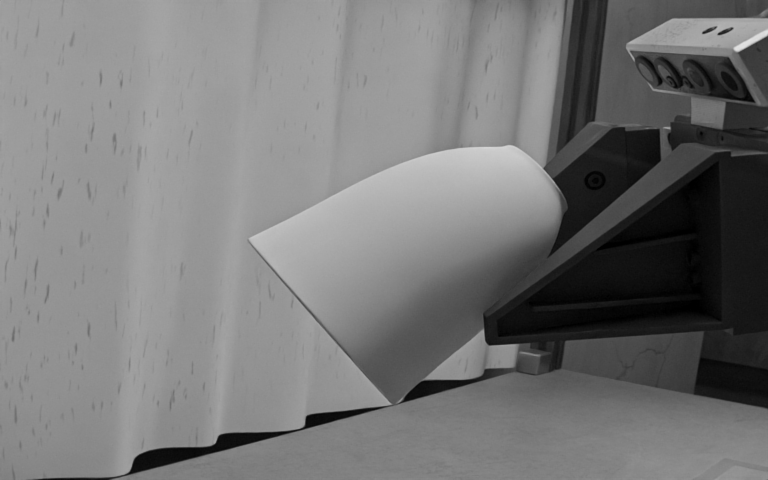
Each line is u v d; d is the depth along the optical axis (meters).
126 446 0.789
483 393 1.148
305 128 0.918
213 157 0.845
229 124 0.847
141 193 0.769
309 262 0.347
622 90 1.662
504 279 0.360
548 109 1.252
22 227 0.723
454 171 0.362
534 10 1.220
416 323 0.349
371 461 0.881
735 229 0.341
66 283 0.751
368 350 0.344
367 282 0.344
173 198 0.824
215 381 0.878
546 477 0.873
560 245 0.423
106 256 0.760
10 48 0.685
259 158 0.901
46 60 0.711
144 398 0.835
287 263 0.348
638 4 1.664
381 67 0.999
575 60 1.240
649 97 1.753
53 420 0.759
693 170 0.336
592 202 0.422
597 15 1.225
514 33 1.179
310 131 0.921
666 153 1.850
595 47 1.233
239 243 0.901
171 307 0.846
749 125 0.380
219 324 0.872
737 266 0.345
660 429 1.050
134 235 0.769
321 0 0.908
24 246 0.727
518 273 0.364
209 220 0.852
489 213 0.355
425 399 1.102
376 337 0.344
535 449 0.952
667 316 0.360
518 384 1.203
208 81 0.830
